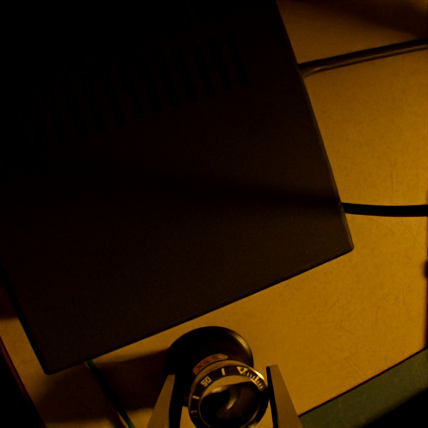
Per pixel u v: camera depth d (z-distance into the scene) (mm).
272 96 155
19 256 139
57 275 142
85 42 139
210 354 220
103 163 143
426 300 273
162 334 233
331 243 165
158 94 146
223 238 155
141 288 149
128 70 143
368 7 248
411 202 264
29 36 138
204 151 151
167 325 152
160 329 152
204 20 151
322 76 244
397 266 265
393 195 261
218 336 236
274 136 156
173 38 145
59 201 141
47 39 140
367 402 266
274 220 159
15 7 132
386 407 270
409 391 274
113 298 147
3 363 1062
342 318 258
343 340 260
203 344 231
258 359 247
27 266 140
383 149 257
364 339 263
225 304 157
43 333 142
